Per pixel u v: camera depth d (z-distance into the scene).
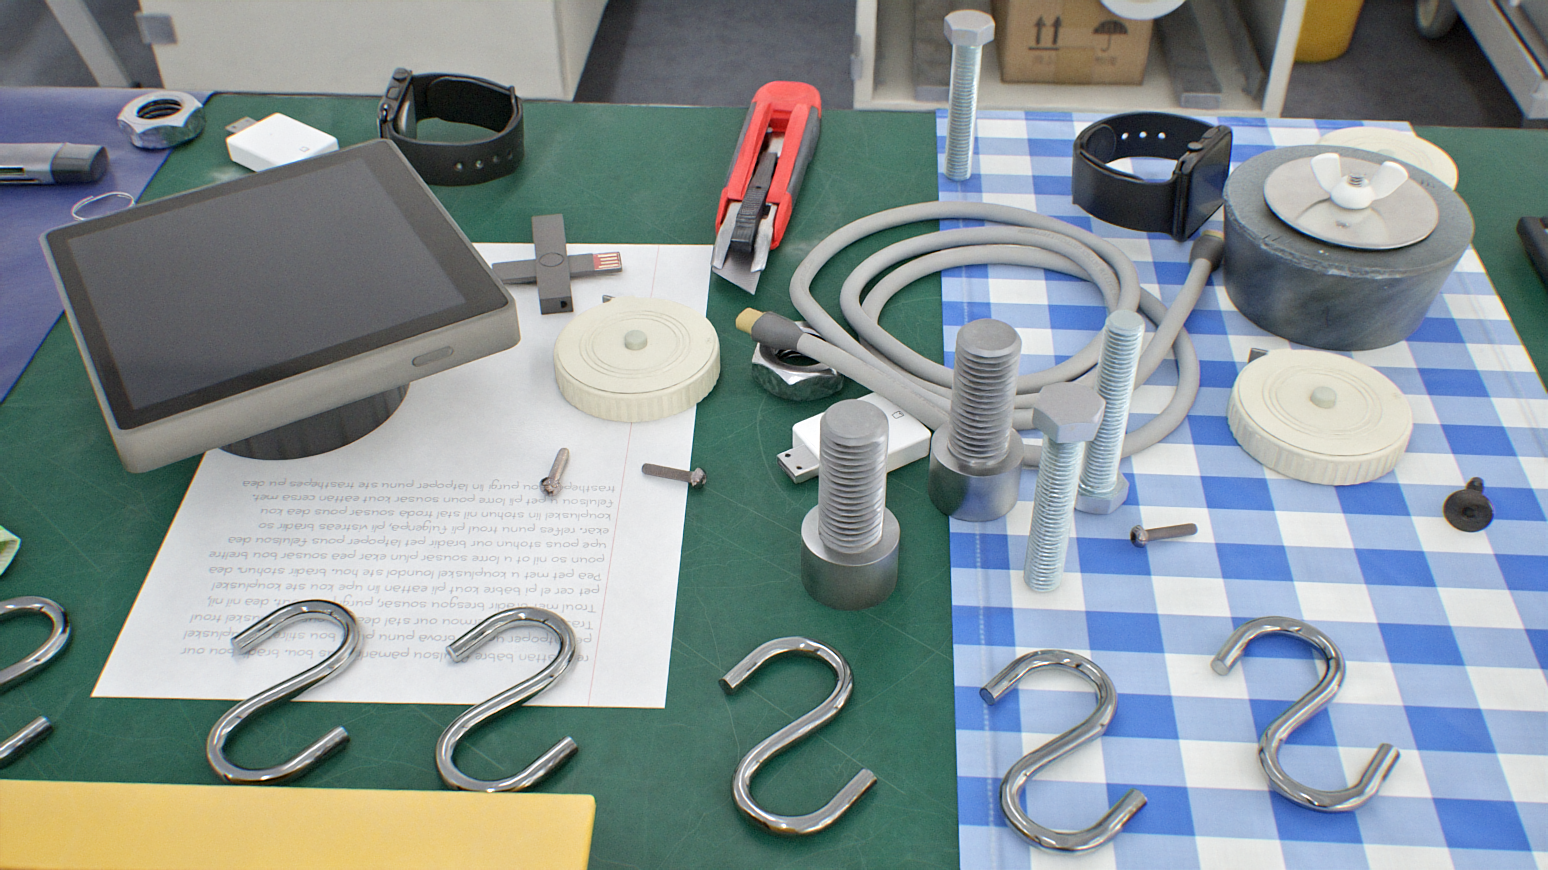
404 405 0.536
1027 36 1.981
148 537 0.486
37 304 0.584
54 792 0.357
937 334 0.566
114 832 0.348
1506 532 0.482
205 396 0.455
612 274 0.597
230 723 0.421
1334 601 0.460
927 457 0.513
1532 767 0.413
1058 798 0.406
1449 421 0.524
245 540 0.485
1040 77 2.019
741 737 0.424
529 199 0.640
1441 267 0.529
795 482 0.498
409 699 0.435
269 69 1.998
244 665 0.445
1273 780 0.403
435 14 1.931
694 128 0.685
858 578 0.451
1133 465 0.508
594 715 0.430
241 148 0.655
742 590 0.467
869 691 0.436
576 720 0.429
